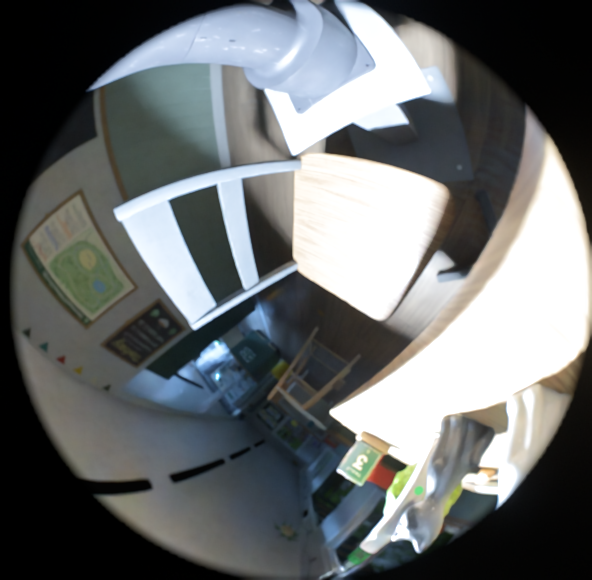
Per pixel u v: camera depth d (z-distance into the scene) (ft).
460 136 0.897
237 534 1.756
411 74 0.199
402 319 3.064
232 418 13.663
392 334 3.480
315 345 6.793
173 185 0.664
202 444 6.267
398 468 2.323
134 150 1.802
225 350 19.222
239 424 14.700
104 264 2.373
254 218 4.595
